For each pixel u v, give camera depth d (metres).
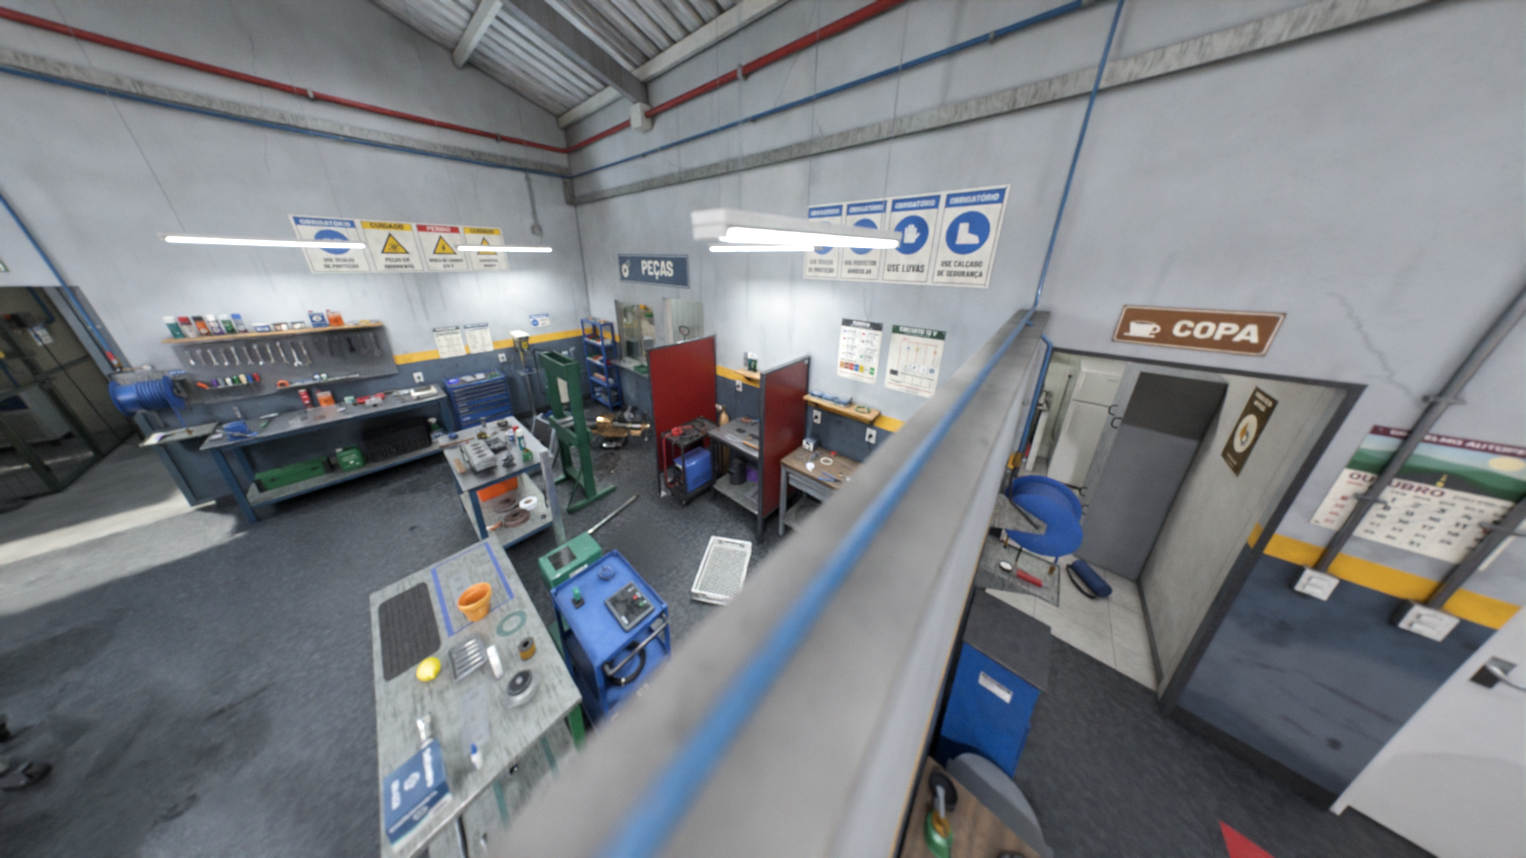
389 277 4.600
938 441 0.601
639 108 4.123
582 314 6.542
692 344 4.110
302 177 3.973
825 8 2.668
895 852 1.072
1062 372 4.706
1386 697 1.755
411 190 4.589
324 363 4.342
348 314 4.410
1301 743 1.952
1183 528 2.639
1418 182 1.436
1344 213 1.530
